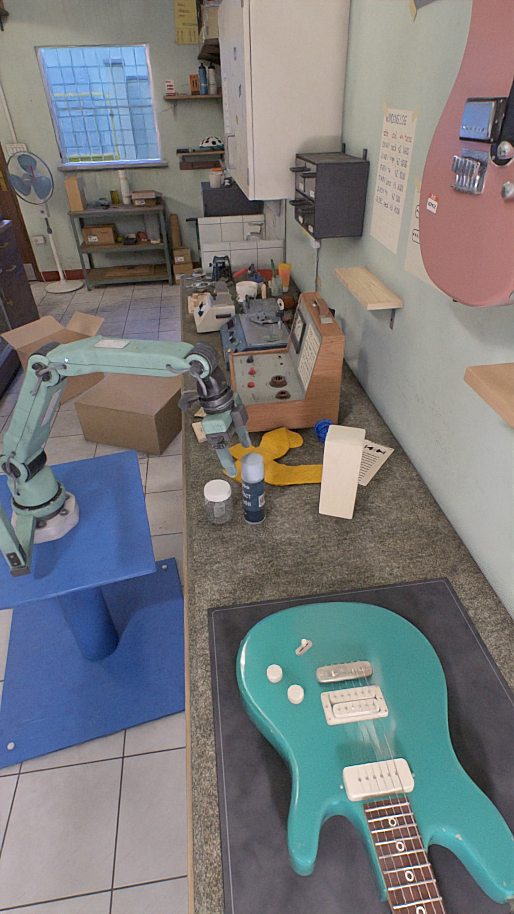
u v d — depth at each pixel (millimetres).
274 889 579
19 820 1308
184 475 1236
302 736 657
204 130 4672
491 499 904
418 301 1119
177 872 1211
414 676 728
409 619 871
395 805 574
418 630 800
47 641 1724
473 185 629
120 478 1469
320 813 579
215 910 568
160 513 2269
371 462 1248
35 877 1210
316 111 1486
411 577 951
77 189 4483
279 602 908
